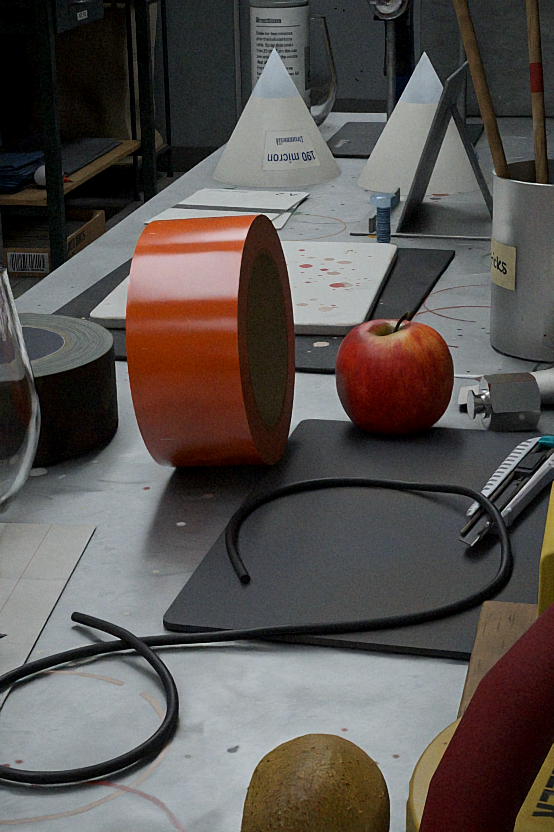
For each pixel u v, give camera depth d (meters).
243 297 0.808
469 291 1.207
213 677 0.662
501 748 0.201
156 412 0.815
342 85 6.191
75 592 0.739
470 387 0.992
